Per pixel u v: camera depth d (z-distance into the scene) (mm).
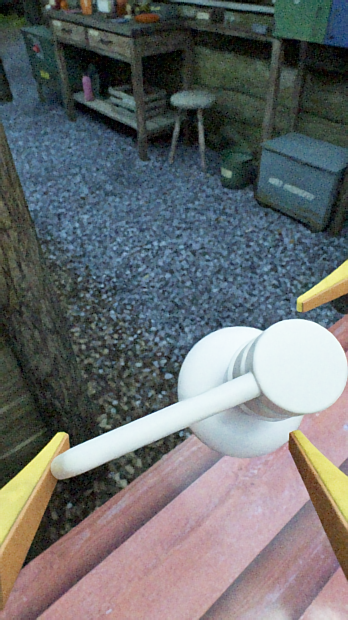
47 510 1158
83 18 2739
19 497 119
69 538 471
